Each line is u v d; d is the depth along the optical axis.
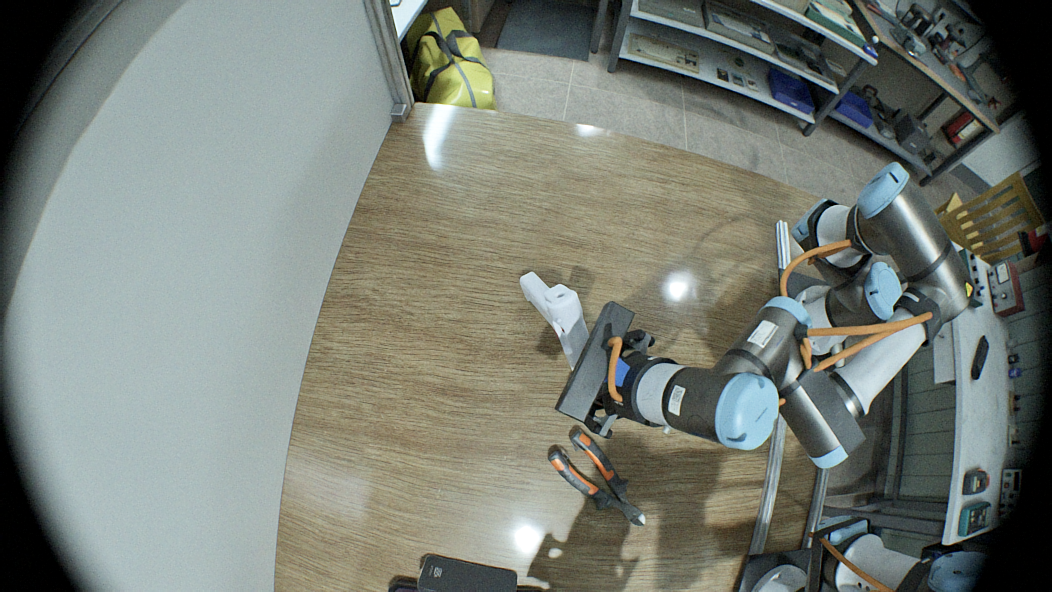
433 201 0.705
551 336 0.640
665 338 0.643
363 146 0.669
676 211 0.714
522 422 0.599
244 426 0.443
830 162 1.830
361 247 0.676
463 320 0.643
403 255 0.673
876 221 0.291
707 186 0.735
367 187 0.712
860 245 0.355
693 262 0.685
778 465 0.560
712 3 1.503
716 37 1.482
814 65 1.474
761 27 1.477
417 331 0.636
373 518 0.543
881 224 0.286
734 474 0.576
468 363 0.624
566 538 0.546
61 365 0.157
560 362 0.628
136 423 0.245
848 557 0.312
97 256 0.191
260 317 0.468
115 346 0.220
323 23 0.421
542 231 0.692
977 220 1.865
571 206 0.709
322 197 0.575
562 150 0.745
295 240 0.525
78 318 0.175
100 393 0.200
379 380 0.610
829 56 1.823
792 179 1.763
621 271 0.675
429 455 0.579
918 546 0.866
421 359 0.623
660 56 1.743
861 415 0.287
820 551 0.359
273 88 0.378
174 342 0.305
